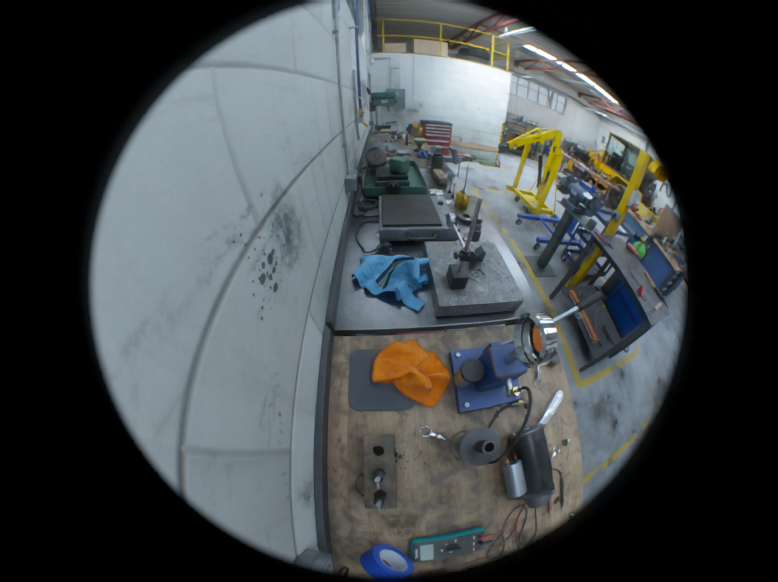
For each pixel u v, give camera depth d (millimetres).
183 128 89
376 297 704
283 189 332
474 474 343
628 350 1215
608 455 633
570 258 1916
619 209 994
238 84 132
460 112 3755
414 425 445
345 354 575
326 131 565
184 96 68
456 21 2130
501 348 419
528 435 328
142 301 81
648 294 706
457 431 427
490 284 647
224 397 162
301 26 183
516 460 308
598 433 821
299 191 408
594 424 890
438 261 717
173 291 117
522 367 384
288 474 233
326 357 518
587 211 1186
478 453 310
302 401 368
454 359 540
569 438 345
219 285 182
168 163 88
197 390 126
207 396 137
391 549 199
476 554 161
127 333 63
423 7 1606
